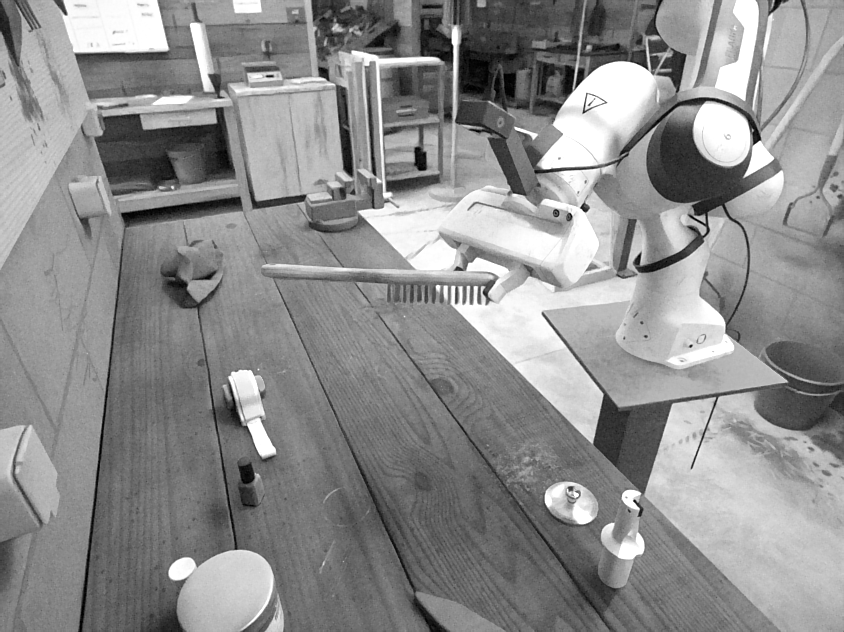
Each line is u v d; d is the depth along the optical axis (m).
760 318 2.327
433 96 7.067
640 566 0.611
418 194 4.555
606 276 3.115
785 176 2.096
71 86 1.159
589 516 0.663
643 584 0.592
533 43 7.281
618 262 3.171
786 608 1.444
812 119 1.963
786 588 1.492
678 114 0.516
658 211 0.608
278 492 0.710
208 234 1.506
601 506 0.683
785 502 1.743
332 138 4.209
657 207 0.592
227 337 1.040
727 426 2.051
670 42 0.654
